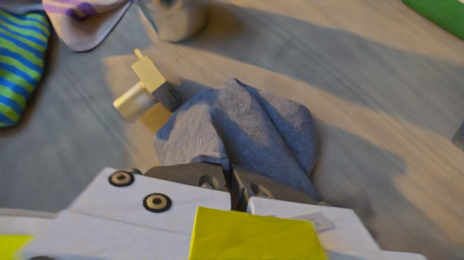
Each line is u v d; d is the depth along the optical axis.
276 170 0.156
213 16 0.256
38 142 0.218
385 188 0.205
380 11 0.260
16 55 0.217
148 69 0.181
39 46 0.230
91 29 0.251
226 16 0.256
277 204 0.071
